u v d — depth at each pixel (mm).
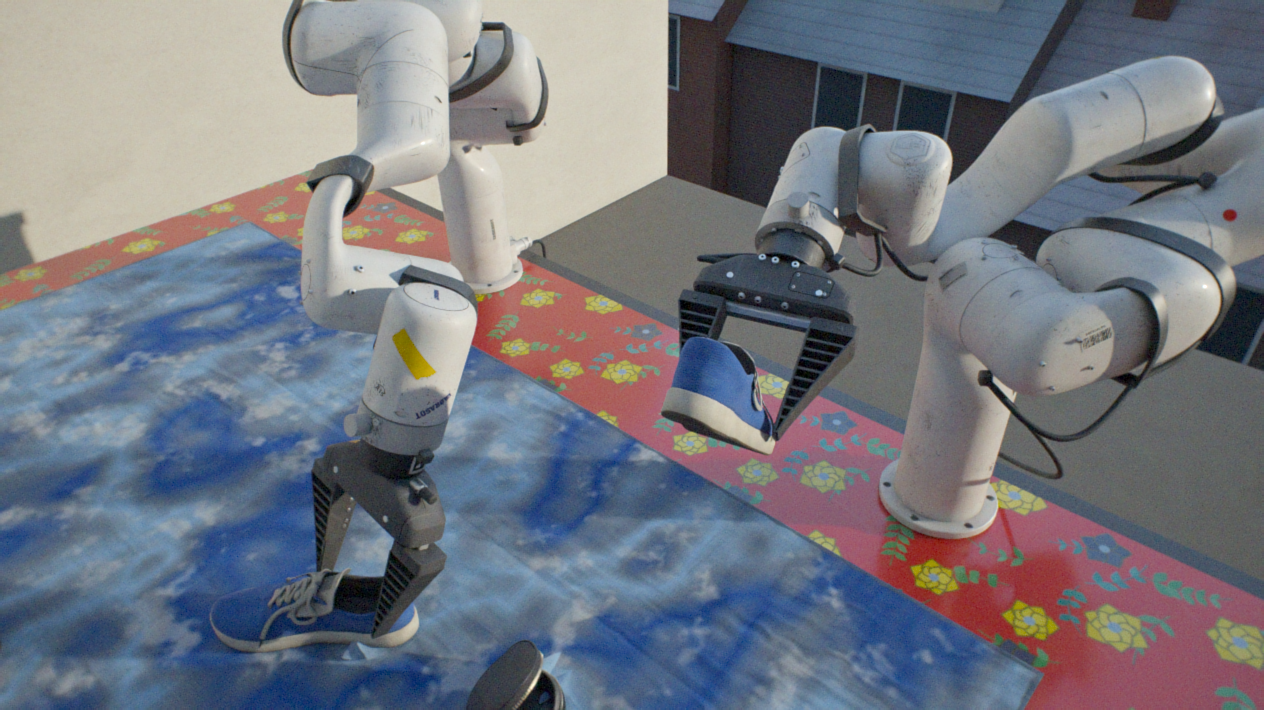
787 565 915
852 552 930
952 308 813
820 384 722
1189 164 894
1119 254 779
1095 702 788
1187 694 795
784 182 814
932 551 930
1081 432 775
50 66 1819
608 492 1005
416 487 753
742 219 3207
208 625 865
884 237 830
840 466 1038
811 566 913
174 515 987
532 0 2686
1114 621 857
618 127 3205
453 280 767
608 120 3150
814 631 848
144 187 2039
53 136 1868
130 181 2012
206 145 2108
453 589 896
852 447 1065
